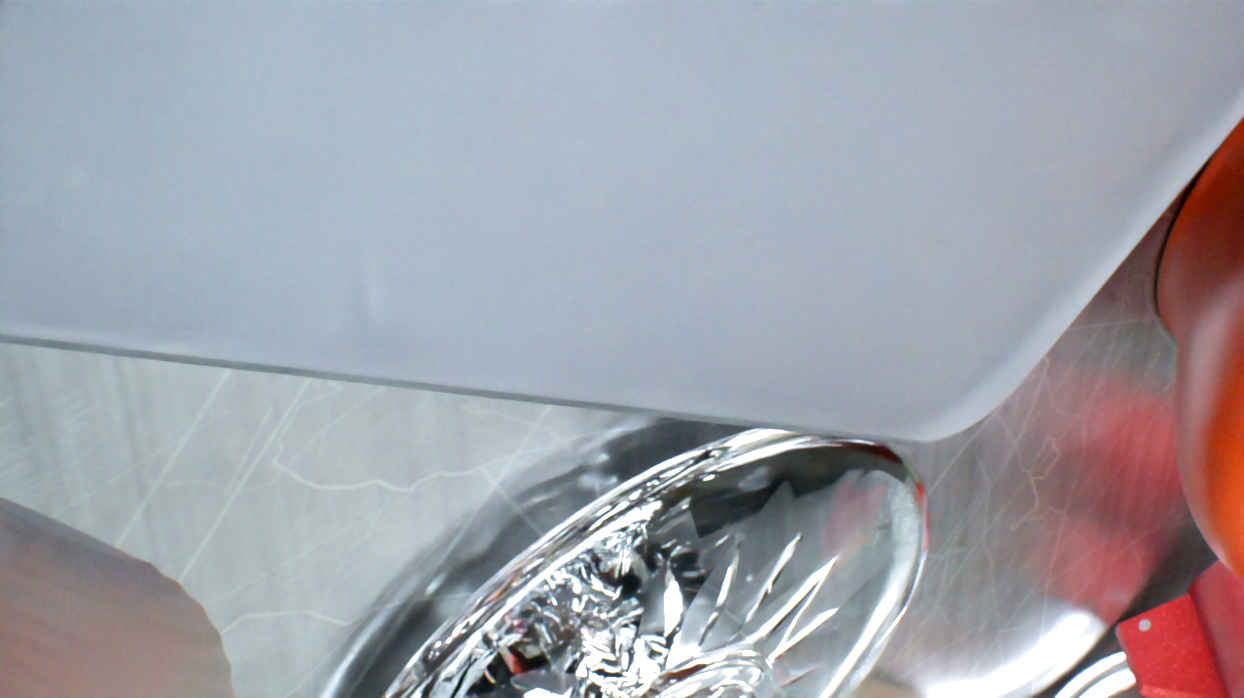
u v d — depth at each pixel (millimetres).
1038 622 436
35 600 118
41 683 116
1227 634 441
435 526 336
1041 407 395
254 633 331
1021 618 432
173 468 304
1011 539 415
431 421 323
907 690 428
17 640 117
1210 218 376
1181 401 375
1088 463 412
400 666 351
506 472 337
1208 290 370
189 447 303
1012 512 410
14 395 284
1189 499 380
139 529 307
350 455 319
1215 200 376
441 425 324
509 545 347
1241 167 373
